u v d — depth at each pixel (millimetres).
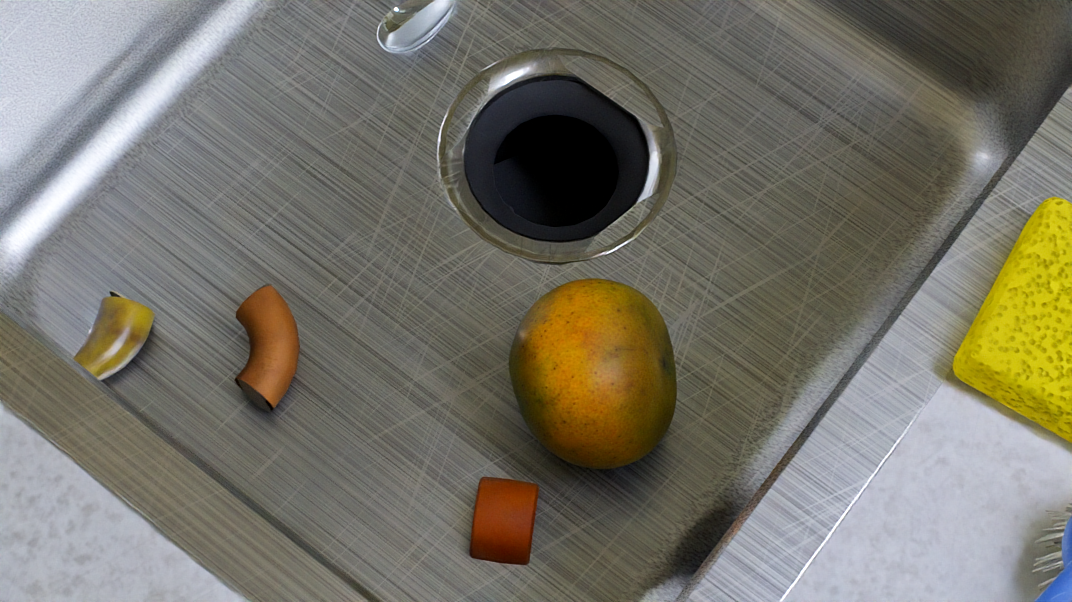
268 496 832
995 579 633
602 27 925
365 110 904
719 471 841
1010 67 864
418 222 884
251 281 870
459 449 843
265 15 920
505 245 881
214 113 901
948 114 905
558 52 919
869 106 912
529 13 927
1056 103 698
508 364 859
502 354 861
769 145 903
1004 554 636
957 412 655
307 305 867
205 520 631
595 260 879
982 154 895
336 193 888
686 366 860
